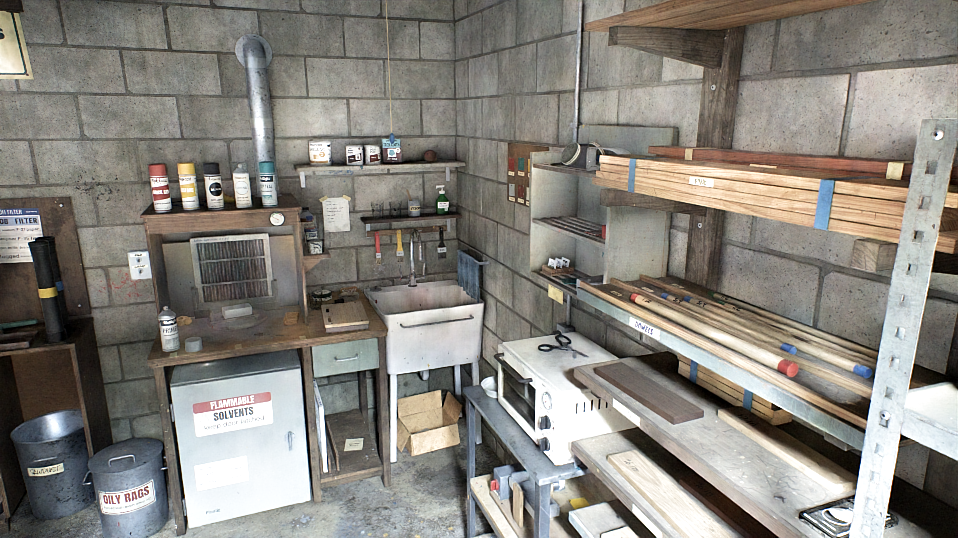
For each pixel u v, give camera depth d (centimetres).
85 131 283.6
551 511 206.9
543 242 220.5
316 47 310.4
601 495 231.8
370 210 340.6
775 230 143.8
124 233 299.0
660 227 176.1
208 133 301.8
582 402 178.9
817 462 118.5
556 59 232.3
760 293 149.7
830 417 93.1
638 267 176.6
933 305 112.9
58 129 279.9
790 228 139.8
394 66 326.5
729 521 137.9
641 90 185.6
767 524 107.1
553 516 207.7
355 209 337.0
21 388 297.9
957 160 107.1
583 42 213.5
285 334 276.8
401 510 289.1
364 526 278.3
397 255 344.8
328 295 325.7
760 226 147.8
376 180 337.3
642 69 184.3
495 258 309.3
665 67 174.5
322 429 293.6
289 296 316.4
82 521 285.3
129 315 308.3
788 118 137.7
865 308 124.9
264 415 273.2
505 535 212.9
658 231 176.1
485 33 294.2
